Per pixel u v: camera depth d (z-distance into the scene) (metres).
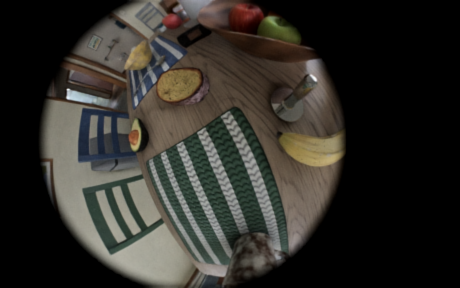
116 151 0.527
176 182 0.189
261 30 0.061
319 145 0.054
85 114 0.404
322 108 0.062
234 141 0.139
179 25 0.209
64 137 0.520
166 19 0.171
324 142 0.051
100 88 2.502
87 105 0.899
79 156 0.309
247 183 0.125
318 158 0.054
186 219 0.174
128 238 0.291
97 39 0.949
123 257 0.393
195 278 0.513
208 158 0.158
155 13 0.723
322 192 0.054
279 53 0.058
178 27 0.225
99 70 1.238
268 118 0.115
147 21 0.823
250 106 0.128
